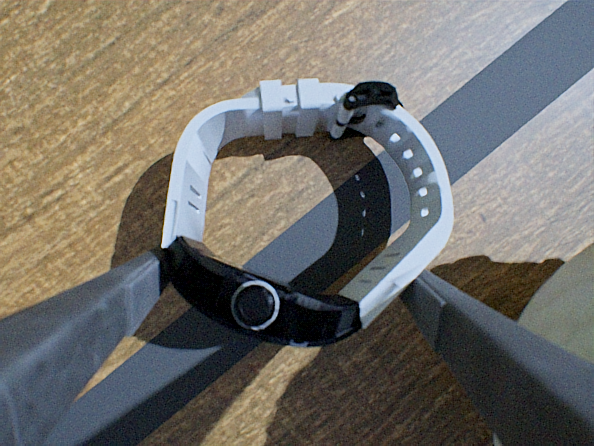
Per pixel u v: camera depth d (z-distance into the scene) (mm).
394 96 99
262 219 126
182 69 123
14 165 120
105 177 122
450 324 72
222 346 126
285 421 129
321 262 128
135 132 122
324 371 129
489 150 130
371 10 126
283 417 129
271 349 128
